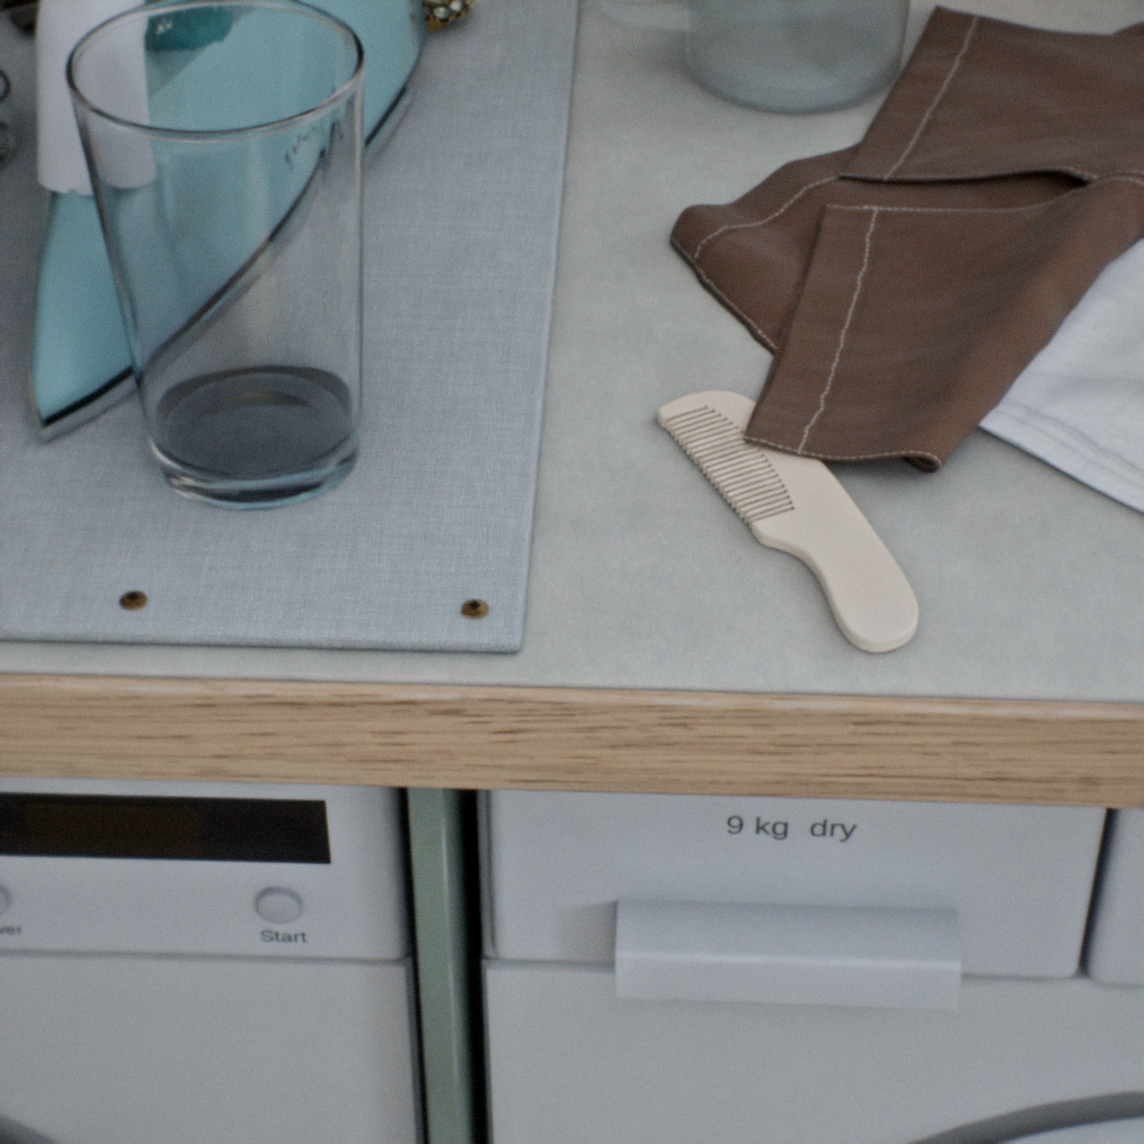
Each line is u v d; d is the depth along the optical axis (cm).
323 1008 91.4
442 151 95.9
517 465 80.0
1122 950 86.9
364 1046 92.7
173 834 85.1
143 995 91.4
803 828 83.7
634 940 84.9
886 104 99.1
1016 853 84.1
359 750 73.7
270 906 86.8
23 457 80.4
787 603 75.3
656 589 75.8
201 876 86.6
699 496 79.5
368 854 85.5
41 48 79.3
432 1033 87.4
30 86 99.9
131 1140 96.9
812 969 84.4
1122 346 85.3
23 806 84.6
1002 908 85.8
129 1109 95.7
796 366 84.5
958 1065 91.9
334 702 72.5
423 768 74.1
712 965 84.5
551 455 81.3
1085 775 73.0
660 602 75.3
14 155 95.6
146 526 77.6
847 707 71.8
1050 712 71.6
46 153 80.5
